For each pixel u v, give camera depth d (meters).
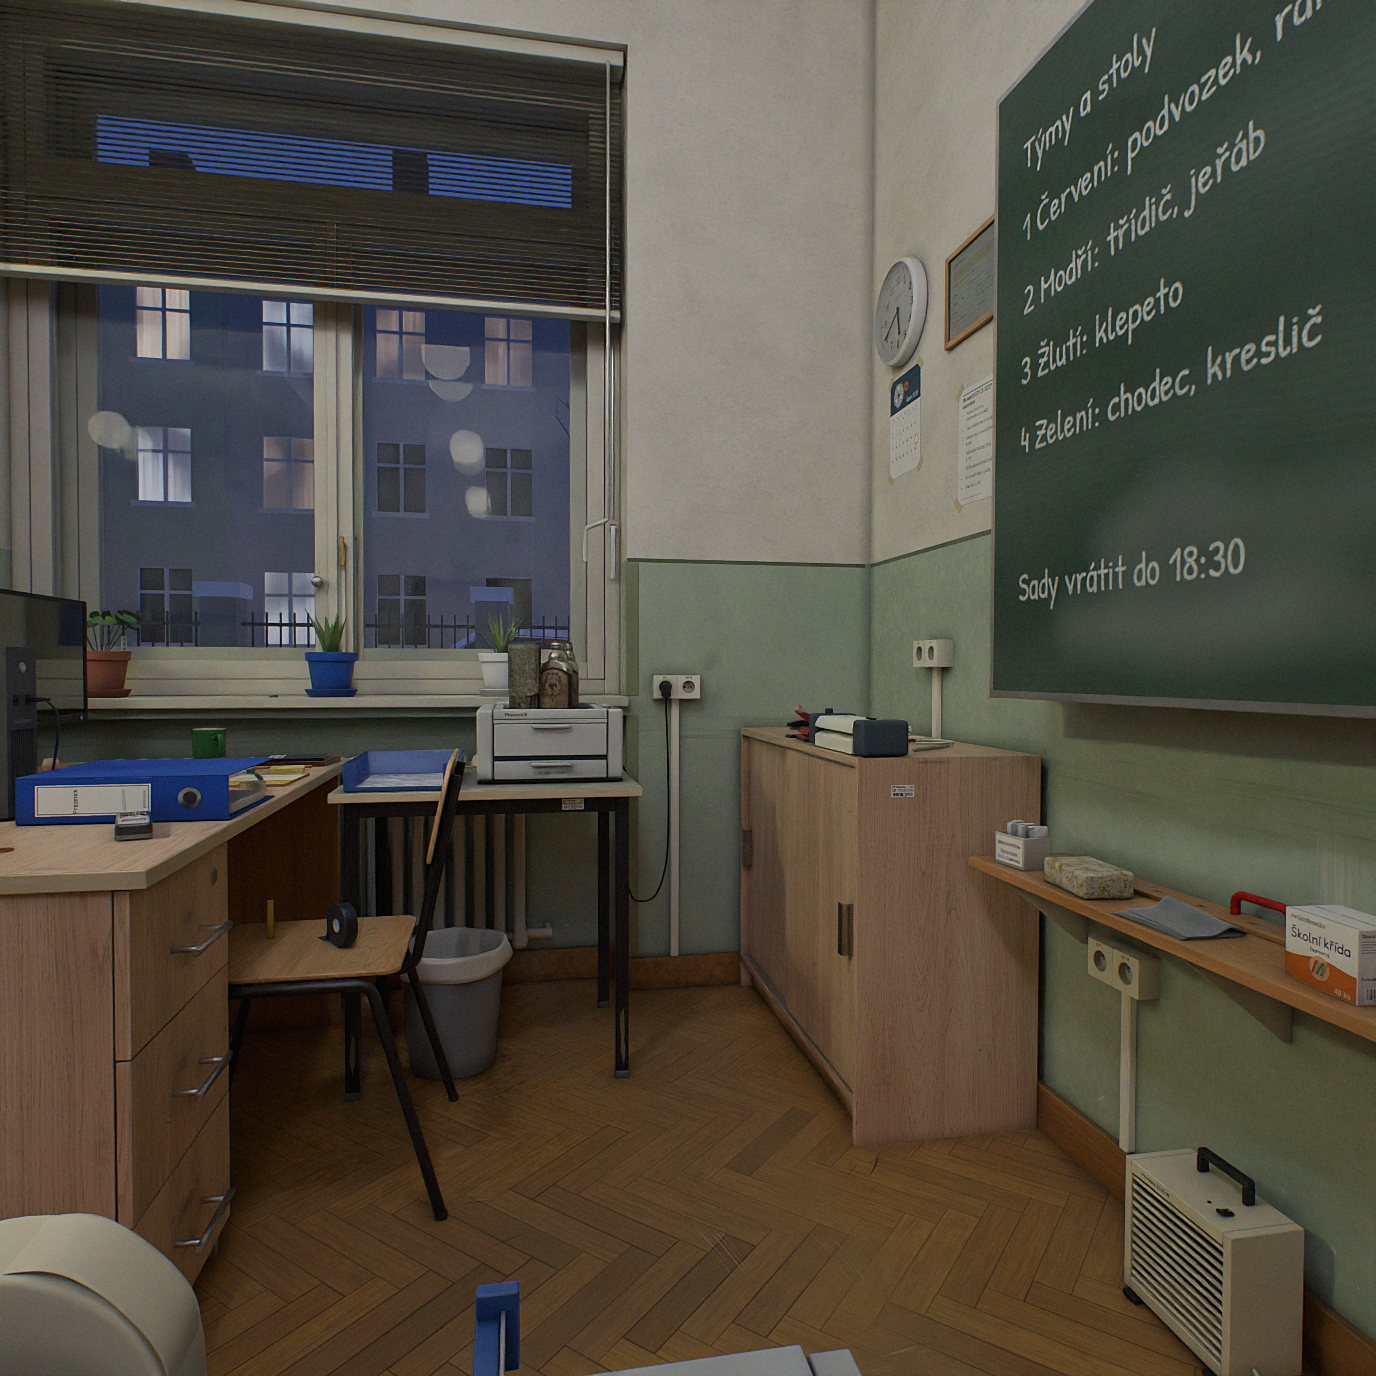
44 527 2.671
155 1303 0.246
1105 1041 1.777
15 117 2.633
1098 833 1.798
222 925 1.398
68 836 1.364
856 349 2.927
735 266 2.845
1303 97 1.134
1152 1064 1.646
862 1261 1.532
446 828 1.728
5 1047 1.126
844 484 2.930
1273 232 1.177
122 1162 1.156
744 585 2.874
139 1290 0.244
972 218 2.290
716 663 2.862
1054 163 1.627
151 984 1.220
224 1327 1.374
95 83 2.525
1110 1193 1.733
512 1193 1.727
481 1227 1.622
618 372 2.982
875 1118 1.905
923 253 2.565
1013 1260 1.535
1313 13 1.120
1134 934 1.367
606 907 2.671
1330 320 1.098
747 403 2.862
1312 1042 1.315
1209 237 1.281
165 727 2.691
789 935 2.374
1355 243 1.067
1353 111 1.069
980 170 2.250
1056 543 1.624
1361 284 1.059
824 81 2.886
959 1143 1.914
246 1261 1.527
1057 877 1.598
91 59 2.552
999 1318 1.398
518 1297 0.290
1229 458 1.247
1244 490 1.223
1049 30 1.959
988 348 2.213
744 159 2.843
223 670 2.773
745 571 2.873
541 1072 2.245
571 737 2.242
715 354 2.839
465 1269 1.509
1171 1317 1.361
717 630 2.860
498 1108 2.061
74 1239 0.245
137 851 1.254
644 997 2.759
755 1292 1.455
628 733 2.812
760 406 2.871
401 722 2.819
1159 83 1.375
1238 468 1.232
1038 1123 1.974
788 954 2.383
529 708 2.357
